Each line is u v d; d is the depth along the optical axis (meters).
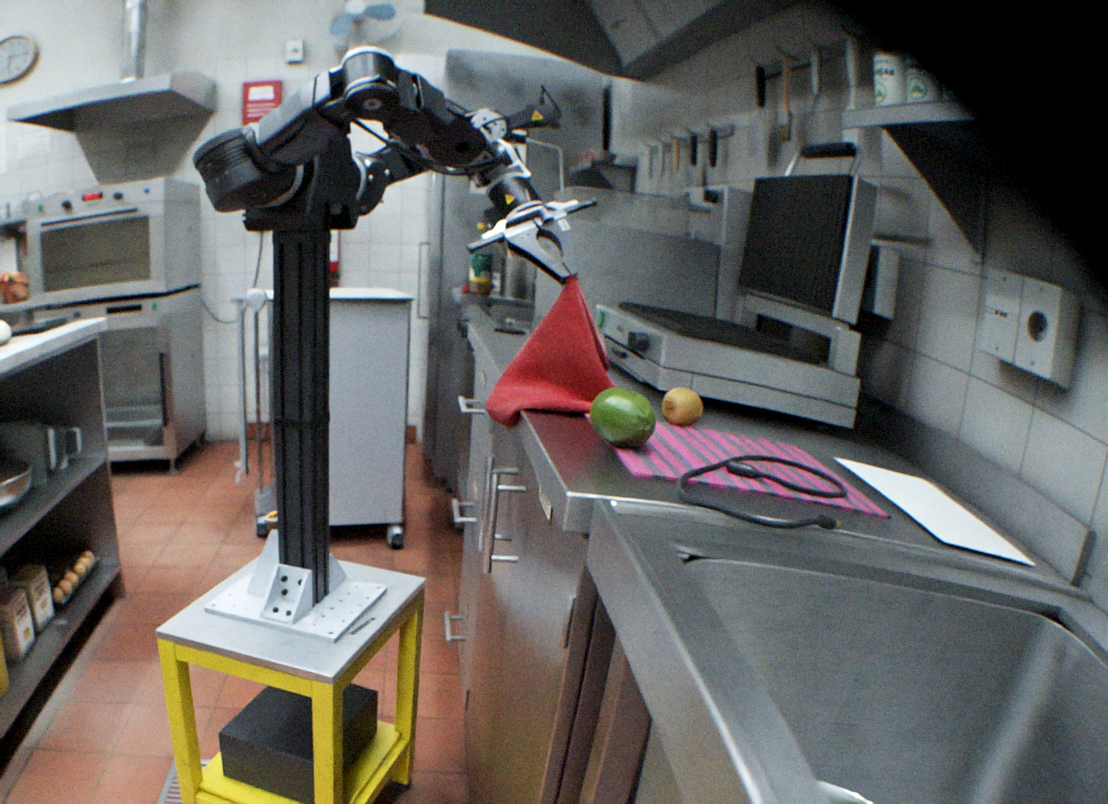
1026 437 0.622
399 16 2.454
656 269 1.188
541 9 1.662
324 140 0.694
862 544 0.543
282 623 1.218
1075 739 0.477
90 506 2.171
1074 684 0.481
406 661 1.456
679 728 0.372
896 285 0.840
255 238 3.209
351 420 2.393
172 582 2.441
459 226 2.554
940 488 0.785
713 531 0.538
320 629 1.204
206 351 3.565
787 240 0.936
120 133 2.852
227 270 3.311
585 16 1.657
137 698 1.904
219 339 3.526
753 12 0.938
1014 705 0.554
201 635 1.207
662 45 1.374
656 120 1.756
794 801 0.289
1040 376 0.545
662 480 0.635
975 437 0.731
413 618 1.400
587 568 0.625
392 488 2.553
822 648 0.553
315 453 1.125
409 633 1.420
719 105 1.302
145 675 1.990
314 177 0.835
